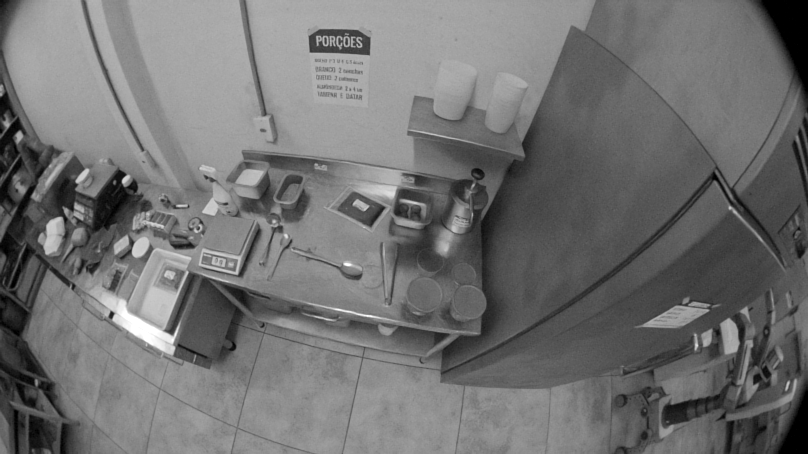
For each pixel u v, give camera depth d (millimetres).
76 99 887
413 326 908
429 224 1123
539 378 1023
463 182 1028
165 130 1135
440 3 591
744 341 403
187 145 1225
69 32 470
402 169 1161
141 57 752
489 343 888
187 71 846
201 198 1344
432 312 921
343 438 1342
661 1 158
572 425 1350
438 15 624
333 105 961
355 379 1546
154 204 1309
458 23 632
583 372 880
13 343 879
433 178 1152
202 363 1174
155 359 1436
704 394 1214
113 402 1167
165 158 1197
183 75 861
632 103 322
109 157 1375
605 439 1246
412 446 1333
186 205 1293
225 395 1400
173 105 999
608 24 336
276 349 1606
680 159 224
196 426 1249
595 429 1306
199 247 999
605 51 374
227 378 1462
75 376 1154
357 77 849
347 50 767
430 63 765
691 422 1092
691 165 202
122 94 816
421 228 1092
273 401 1424
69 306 1468
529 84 736
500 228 1012
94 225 1091
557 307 538
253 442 1264
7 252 966
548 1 488
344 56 786
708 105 147
